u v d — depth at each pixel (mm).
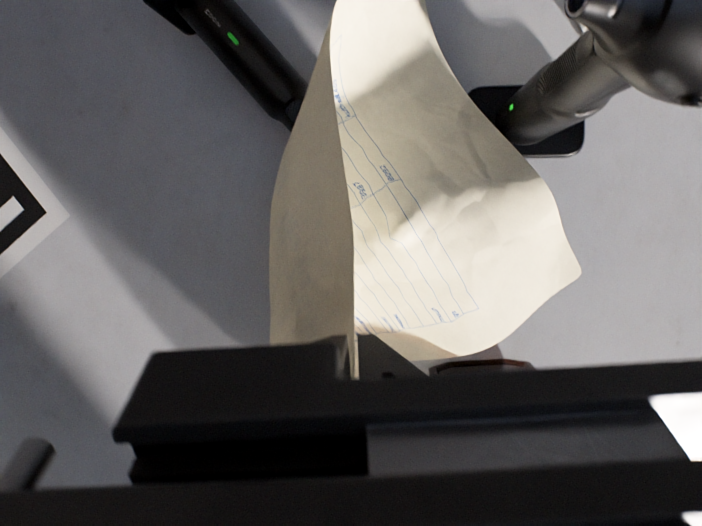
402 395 71
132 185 325
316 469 74
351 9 229
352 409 69
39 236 334
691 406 68
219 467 74
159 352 83
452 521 54
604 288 306
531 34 295
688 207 297
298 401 71
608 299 306
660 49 122
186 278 328
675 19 116
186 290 329
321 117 184
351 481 59
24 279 338
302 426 69
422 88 273
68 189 329
